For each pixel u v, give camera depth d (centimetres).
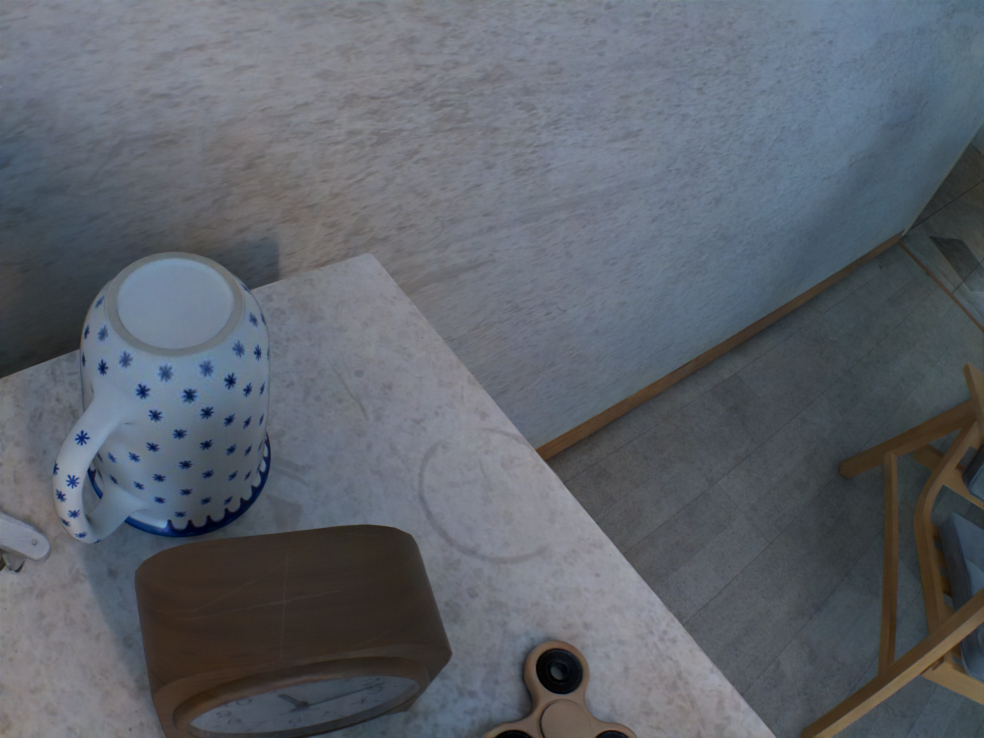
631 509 160.4
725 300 167.1
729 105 96.5
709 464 175.0
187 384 26.0
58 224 46.1
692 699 33.3
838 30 100.7
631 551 153.4
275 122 52.7
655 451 172.9
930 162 223.7
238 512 32.9
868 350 226.6
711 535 161.6
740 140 107.4
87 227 48.0
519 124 71.6
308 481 35.6
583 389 146.2
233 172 53.7
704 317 165.6
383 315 43.8
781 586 157.4
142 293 27.2
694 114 92.2
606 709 32.0
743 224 136.6
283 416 37.5
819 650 148.5
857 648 151.2
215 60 45.3
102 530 28.4
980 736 141.5
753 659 143.3
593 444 169.1
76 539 27.0
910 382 223.3
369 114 58.3
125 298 26.8
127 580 29.6
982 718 145.2
